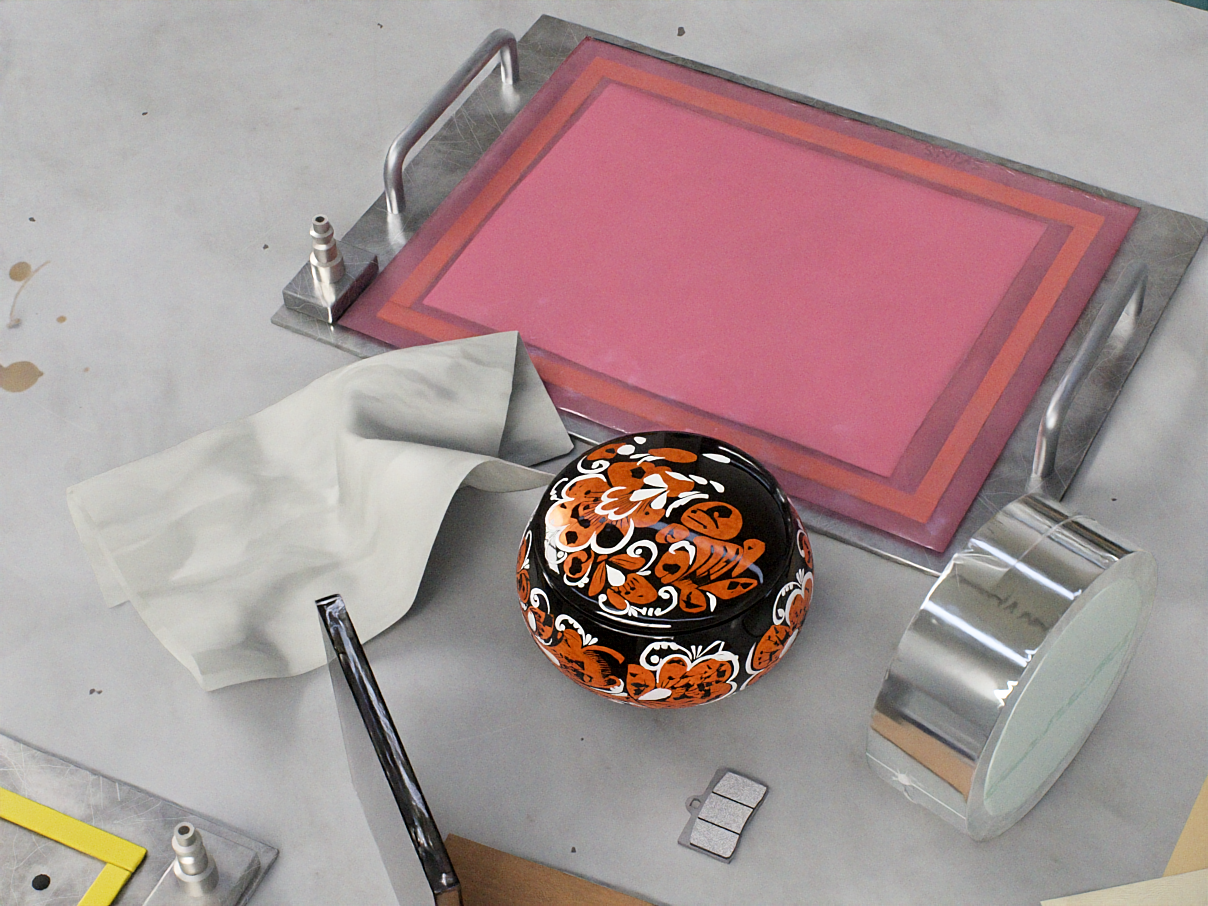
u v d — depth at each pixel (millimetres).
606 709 1020
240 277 1214
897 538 1073
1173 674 1021
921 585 1059
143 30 1358
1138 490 1093
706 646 967
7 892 964
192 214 1248
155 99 1315
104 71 1334
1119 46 1315
